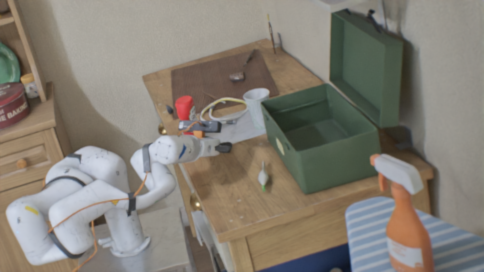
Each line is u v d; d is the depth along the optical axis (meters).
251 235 1.707
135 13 2.818
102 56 2.862
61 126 2.758
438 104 1.592
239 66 2.643
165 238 2.030
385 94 1.627
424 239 1.192
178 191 3.149
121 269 1.945
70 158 1.974
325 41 2.226
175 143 1.733
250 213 1.702
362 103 1.802
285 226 1.712
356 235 1.388
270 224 1.670
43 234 1.738
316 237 1.738
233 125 2.184
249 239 1.710
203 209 1.807
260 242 1.718
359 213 1.453
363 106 1.783
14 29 2.732
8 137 2.425
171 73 2.773
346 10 1.826
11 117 2.469
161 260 1.934
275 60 2.613
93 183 1.733
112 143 3.012
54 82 2.871
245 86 2.445
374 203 1.472
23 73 2.802
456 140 1.559
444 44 1.483
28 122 2.468
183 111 2.054
